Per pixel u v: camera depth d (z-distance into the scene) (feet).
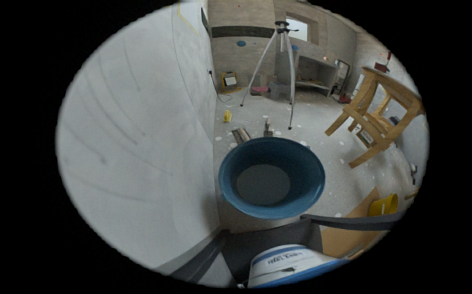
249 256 0.388
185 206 0.531
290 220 0.961
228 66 3.962
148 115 0.407
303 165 1.060
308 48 2.661
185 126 0.914
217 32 1.874
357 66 2.365
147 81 0.333
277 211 0.703
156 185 0.373
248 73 4.490
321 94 4.959
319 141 2.043
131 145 0.284
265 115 2.816
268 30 1.845
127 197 0.169
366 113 1.431
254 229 0.909
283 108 3.141
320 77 4.250
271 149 1.246
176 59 0.559
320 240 0.403
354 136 2.119
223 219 1.045
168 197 0.418
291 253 0.264
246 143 1.066
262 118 2.707
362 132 1.874
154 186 0.355
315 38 1.848
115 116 0.191
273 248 0.462
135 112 0.306
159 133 0.510
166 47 0.322
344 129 2.361
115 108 0.182
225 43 2.629
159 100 0.496
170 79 0.578
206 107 1.926
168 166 0.540
